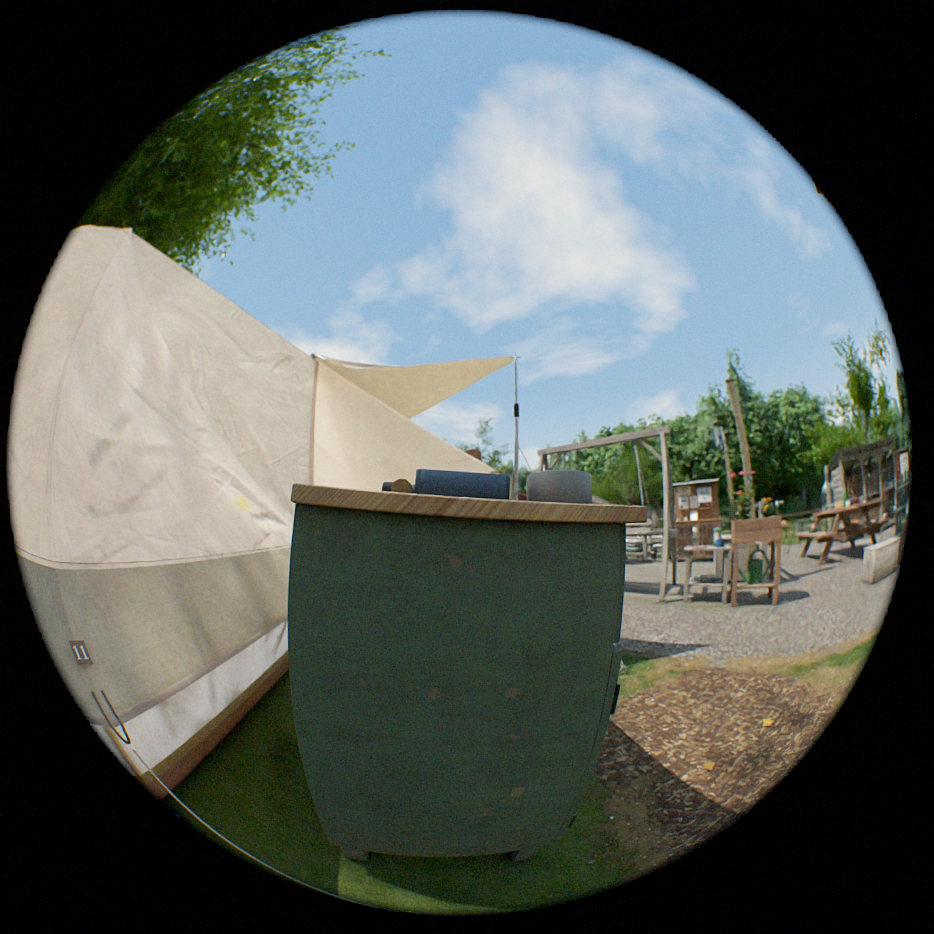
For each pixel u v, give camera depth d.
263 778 0.311
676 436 31.643
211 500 0.737
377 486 1.707
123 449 0.427
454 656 0.269
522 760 0.240
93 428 0.317
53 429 0.154
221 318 1.659
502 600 0.288
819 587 1.082
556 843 0.209
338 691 0.245
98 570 0.191
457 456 1.839
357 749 0.227
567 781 0.232
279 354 2.025
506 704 0.260
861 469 1.835
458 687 0.261
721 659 0.864
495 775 0.232
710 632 1.223
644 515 0.311
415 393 2.394
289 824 0.190
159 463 0.572
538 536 0.307
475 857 0.193
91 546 0.197
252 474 1.195
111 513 0.288
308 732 0.224
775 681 0.465
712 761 0.287
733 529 1.735
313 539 0.281
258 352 1.829
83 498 0.220
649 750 0.467
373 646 0.263
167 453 0.649
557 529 0.311
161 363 0.925
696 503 4.854
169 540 0.430
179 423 0.845
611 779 0.395
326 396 2.109
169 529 0.453
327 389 2.171
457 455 1.843
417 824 0.194
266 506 1.103
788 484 21.262
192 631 0.328
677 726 0.532
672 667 0.953
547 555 0.304
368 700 0.247
